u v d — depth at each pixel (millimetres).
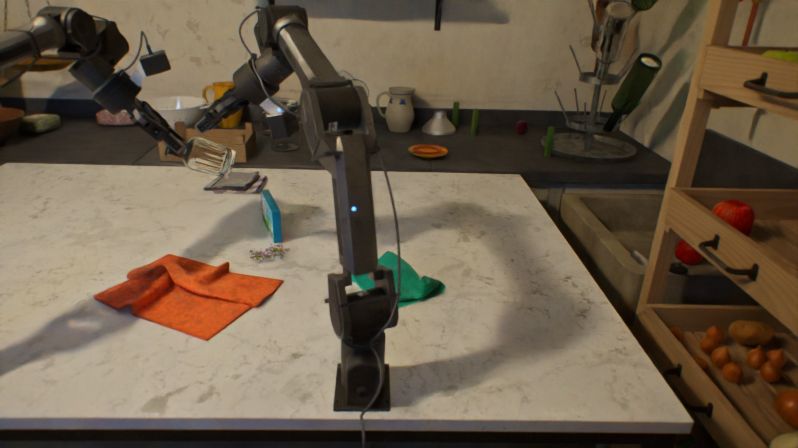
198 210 1420
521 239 1319
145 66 1024
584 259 1614
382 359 805
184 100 2165
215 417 766
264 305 1025
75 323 957
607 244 1475
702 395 1037
